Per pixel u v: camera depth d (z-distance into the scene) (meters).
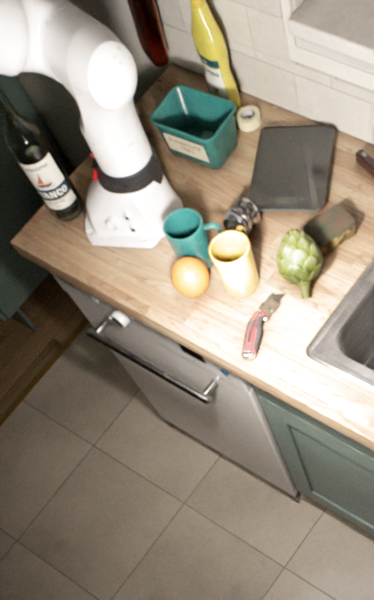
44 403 2.309
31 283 2.277
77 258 1.307
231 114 1.259
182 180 1.336
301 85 1.279
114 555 2.097
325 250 1.224
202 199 1.314
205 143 1.260
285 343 1.186
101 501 2.162
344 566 1.992
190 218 1.205
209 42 1.225
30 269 2.243
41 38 0.959
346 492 1.651
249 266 1.167
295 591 1.987
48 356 2.369
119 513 2.141
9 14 0.870
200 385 1.520
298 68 1.247
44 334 2.402
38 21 0.946
